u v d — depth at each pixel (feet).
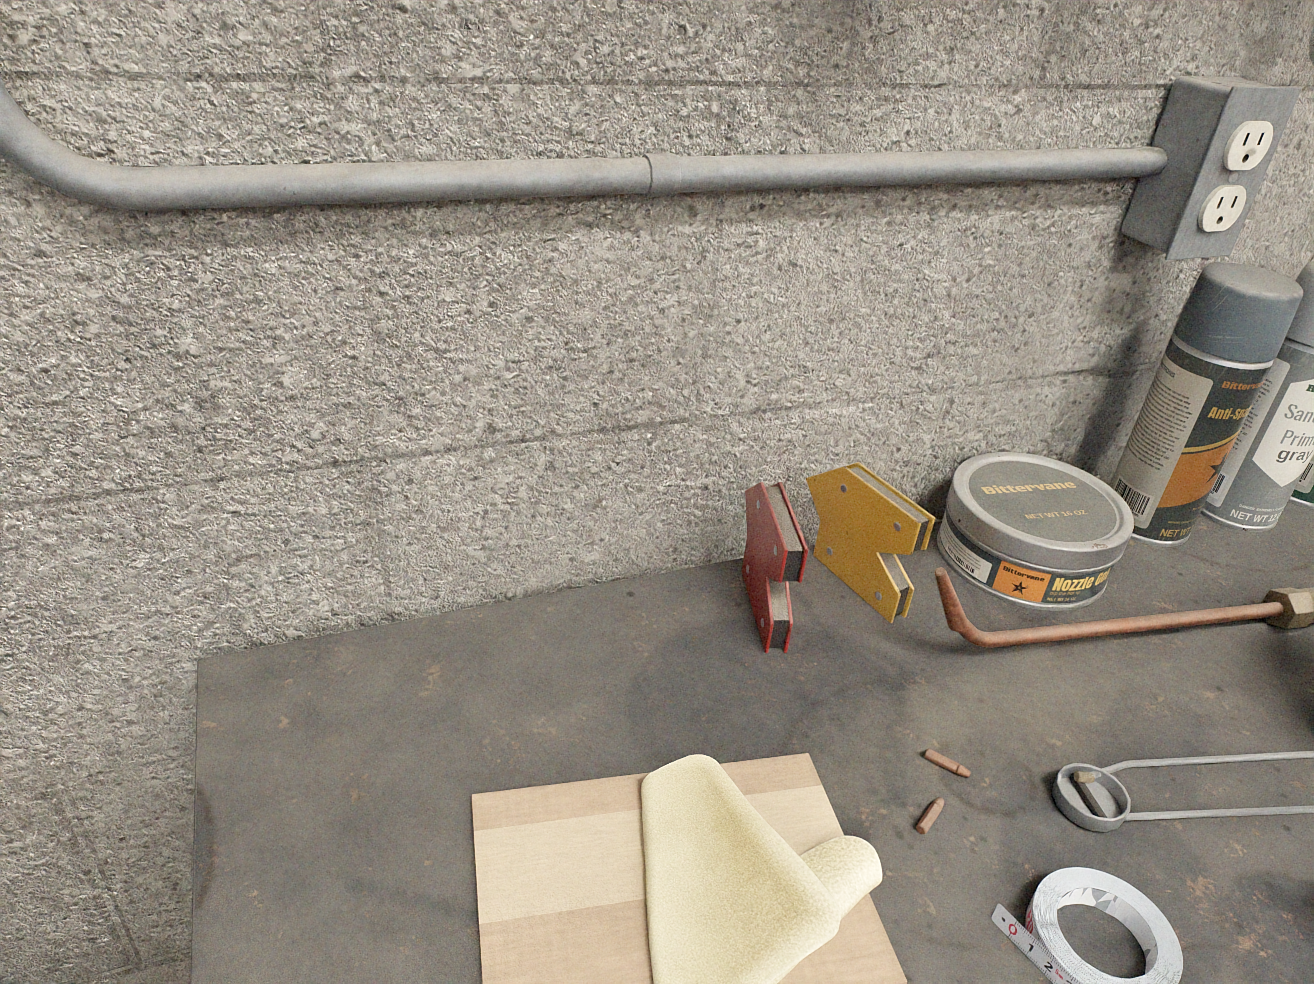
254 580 1.790
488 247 1.600
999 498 2.112
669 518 2.093
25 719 1.772
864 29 1.635
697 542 2.166
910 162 1.745
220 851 1.412
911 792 1.607
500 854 1.429
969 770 1.658
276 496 1.711
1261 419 2.255
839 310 1.952
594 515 2.008
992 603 2.059
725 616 1.952
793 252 1.831
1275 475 2.294
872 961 1.332
